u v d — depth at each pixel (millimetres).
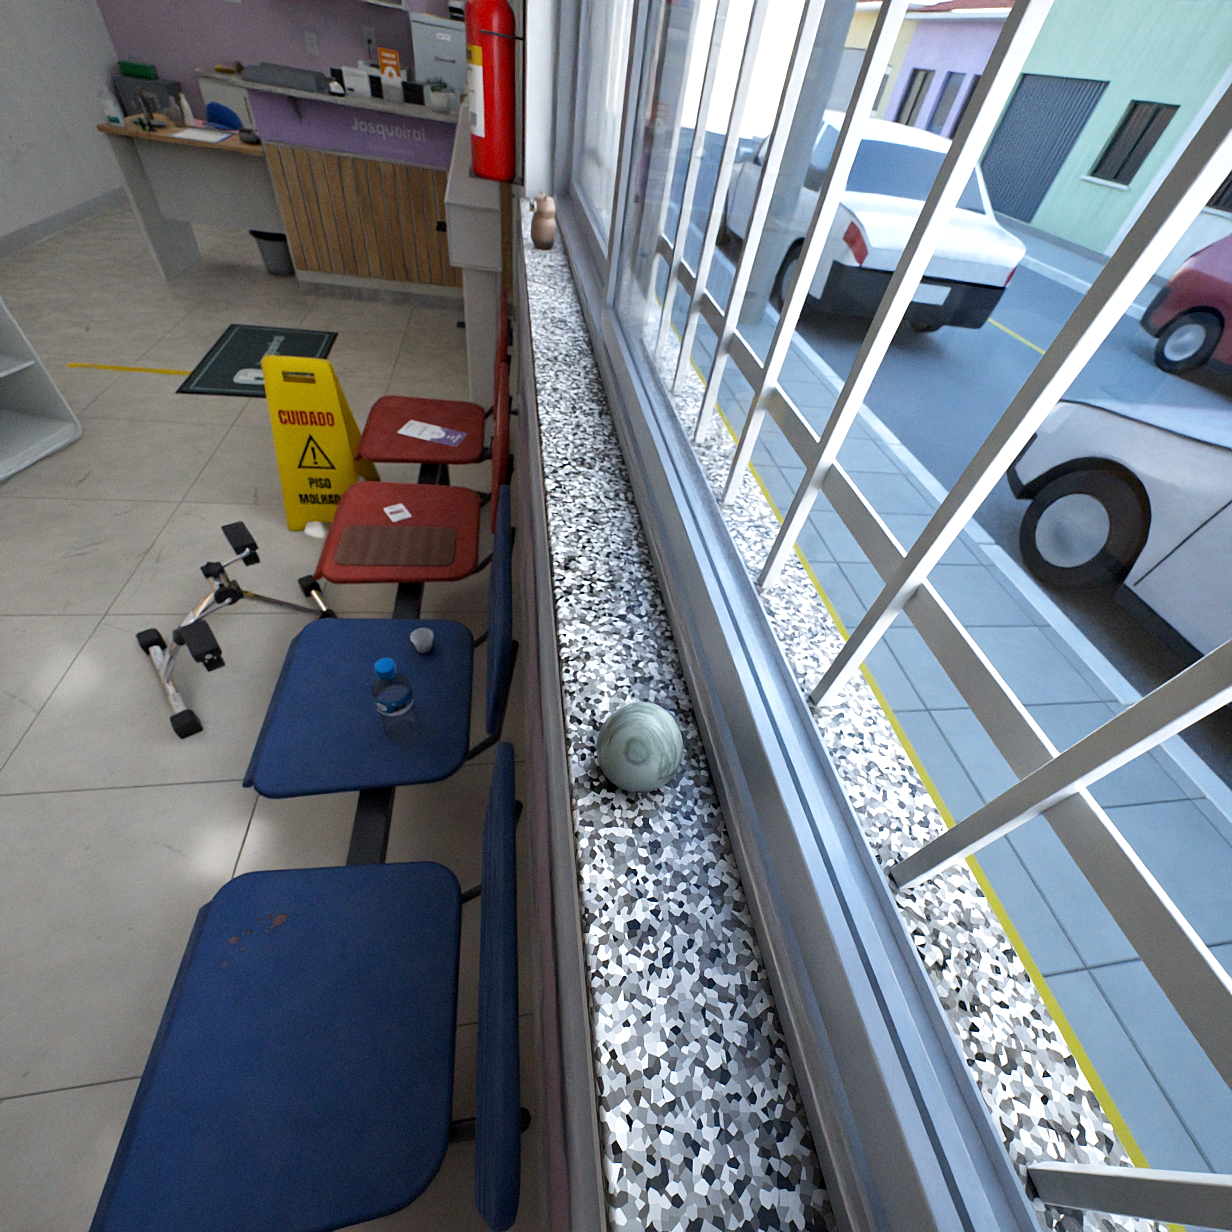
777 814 288
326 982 801
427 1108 725
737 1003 273
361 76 2887
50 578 1750
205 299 3357
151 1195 641
